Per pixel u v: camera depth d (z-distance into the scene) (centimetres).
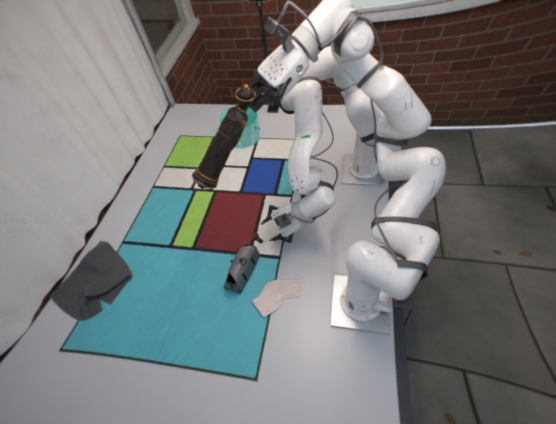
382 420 89.2
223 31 237.1
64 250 129.8
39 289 122.4
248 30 233.2
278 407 93.4
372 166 136.0
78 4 131.2
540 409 155.6
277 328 106.4
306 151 97.7
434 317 178.9
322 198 102.0
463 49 220.9
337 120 166.2
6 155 108.8
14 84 109.9
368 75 87.5
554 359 165.4
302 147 98.2
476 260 195.8
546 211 210.2
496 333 171.9
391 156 93.7
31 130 115.5
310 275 116.1
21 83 111.8
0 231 107.4
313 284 113.9
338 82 108.0
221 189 147.0
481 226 208.4
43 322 118.7
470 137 257.2
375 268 80.7
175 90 210.3
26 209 114.3
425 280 191.6
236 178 150.0
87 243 147.2
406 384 93.5
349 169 142.1
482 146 248.5
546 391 159.1
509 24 210.1
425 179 85.7
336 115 168.6
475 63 226.4
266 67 81.5
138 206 146.8
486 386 159.7
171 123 181.8
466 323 175.6
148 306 116.7
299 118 99.1
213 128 174.8
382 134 95.1
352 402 92.1
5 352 121.0
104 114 144.5
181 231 135.2
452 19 209.5
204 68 249.3
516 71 228.4
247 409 94.1
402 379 94.3
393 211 86.2
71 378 106.1
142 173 159.7
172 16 236.4
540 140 244.8
